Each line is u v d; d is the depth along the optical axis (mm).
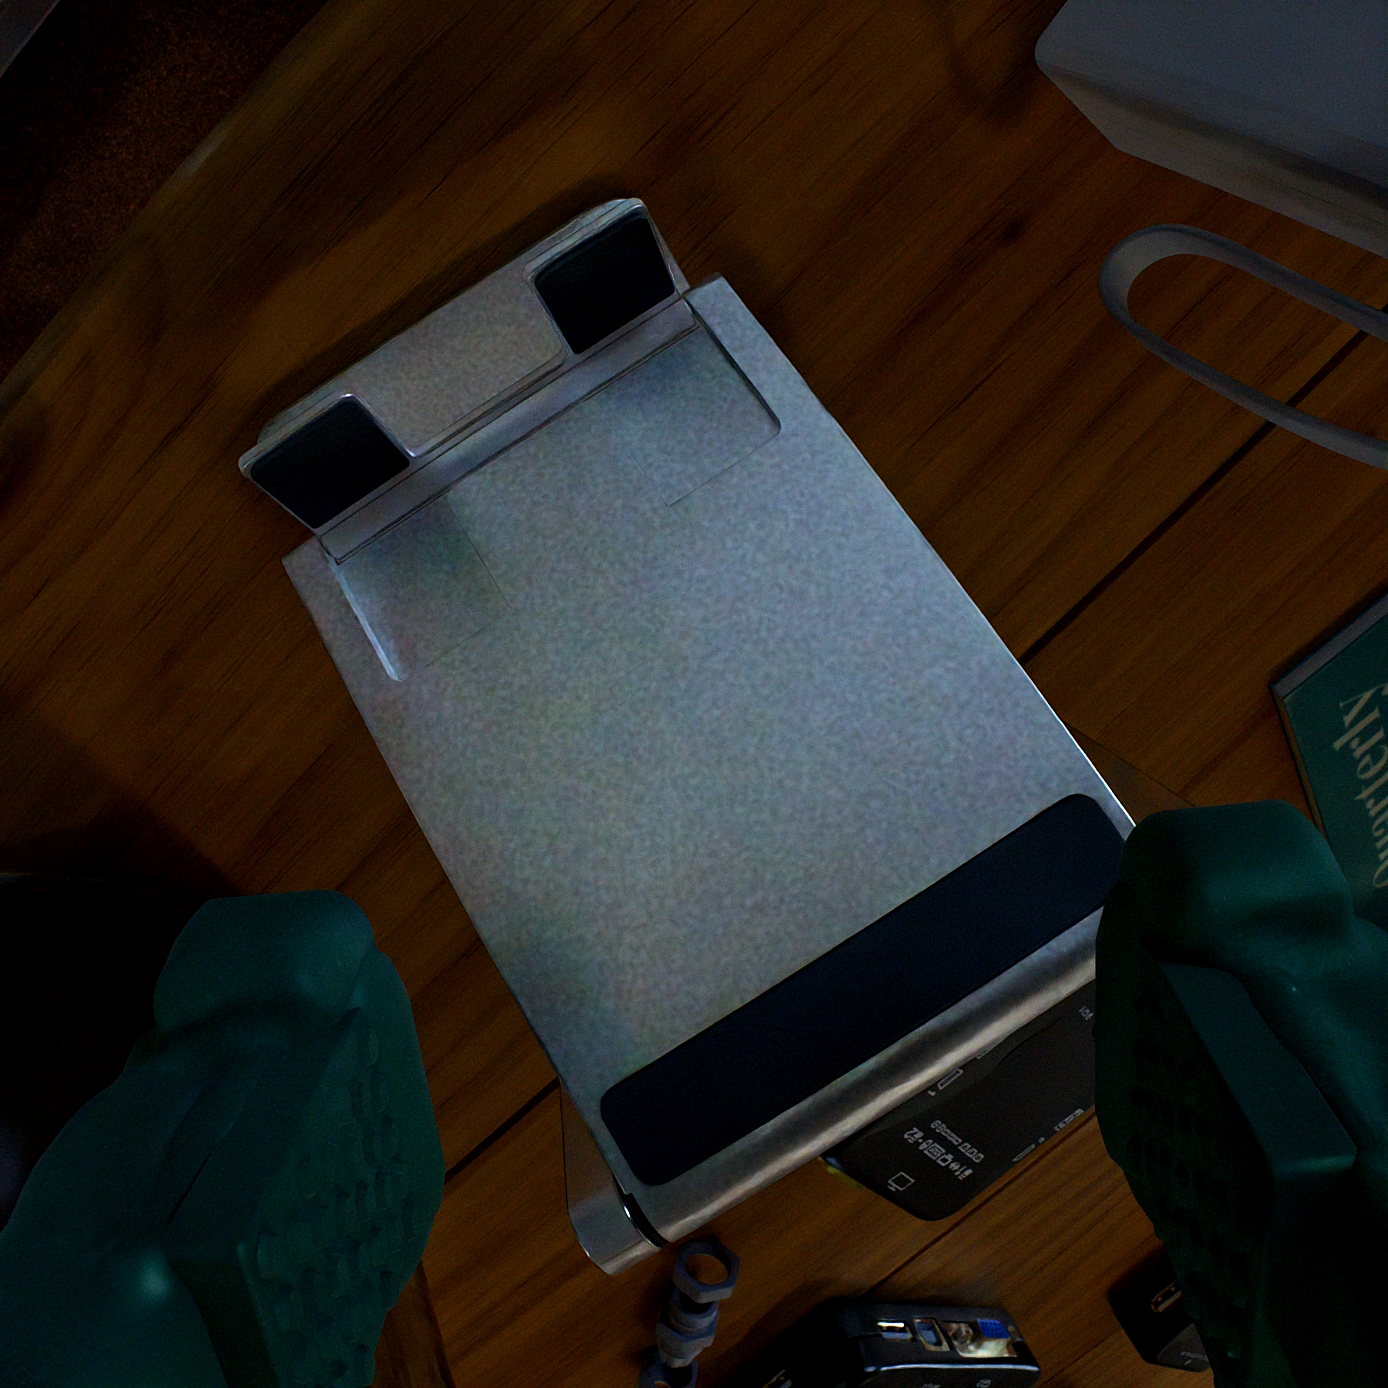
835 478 138
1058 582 231
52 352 155
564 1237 296
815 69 165
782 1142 121
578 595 140
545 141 159
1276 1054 76
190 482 169
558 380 148
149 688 183
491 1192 276
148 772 191
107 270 156
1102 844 121
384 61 147
